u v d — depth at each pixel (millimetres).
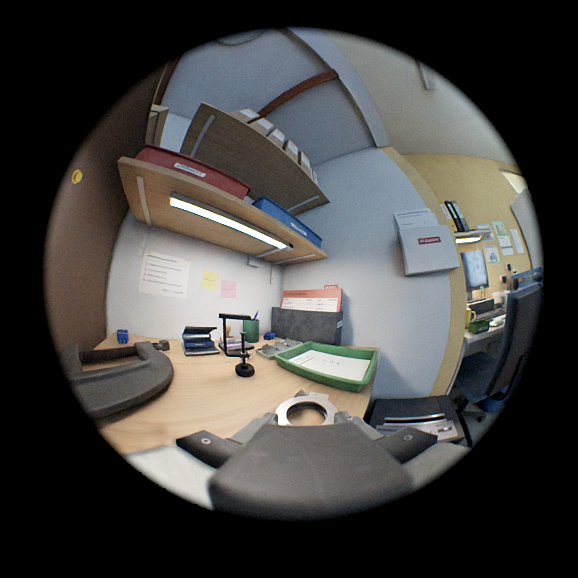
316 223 674
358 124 293
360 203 512
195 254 387
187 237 357
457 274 174
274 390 166
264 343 451
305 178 476
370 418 154
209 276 432
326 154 642
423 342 236
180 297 325
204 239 398
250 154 325
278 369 256
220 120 124
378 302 408
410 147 488
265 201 317
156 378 57
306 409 114
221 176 204
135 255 176
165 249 284
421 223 294
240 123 165
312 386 183
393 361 297
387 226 417
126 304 132
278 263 698
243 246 483
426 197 264
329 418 78
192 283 372
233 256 528
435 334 207
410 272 296
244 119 164
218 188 196
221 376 176
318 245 545
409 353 263
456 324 142
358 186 523
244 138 239
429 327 236
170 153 77
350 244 528
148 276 224
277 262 680
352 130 361
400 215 368
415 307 300
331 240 596
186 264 356
